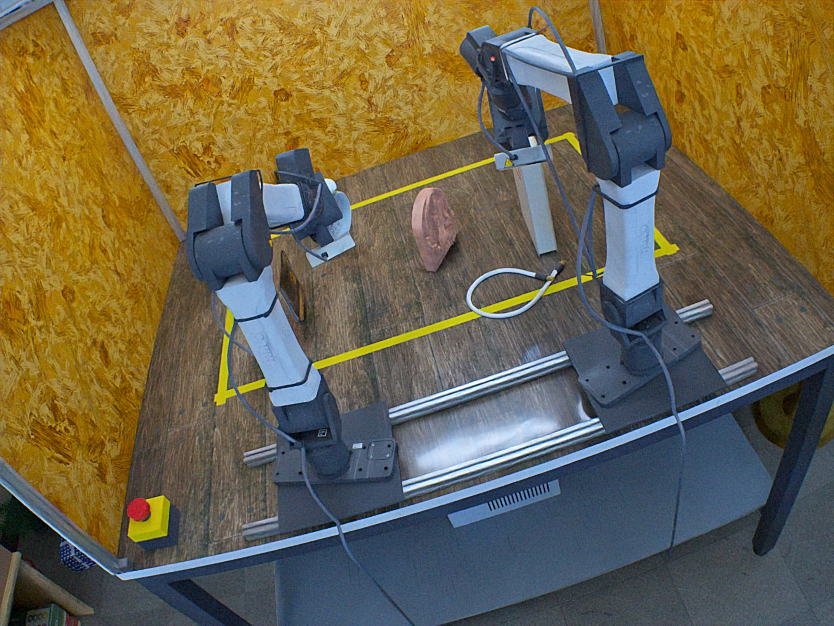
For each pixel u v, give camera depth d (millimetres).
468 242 1299
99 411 1035
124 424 1108
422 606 1350
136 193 1487
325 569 1493
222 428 1086
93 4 1259
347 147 1638
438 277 1239
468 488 860
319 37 1439
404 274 1277
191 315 1393
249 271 715
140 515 873
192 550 894
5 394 783
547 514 1447
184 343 1318
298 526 853
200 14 1342
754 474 1337
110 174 1362
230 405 1126
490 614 1512
